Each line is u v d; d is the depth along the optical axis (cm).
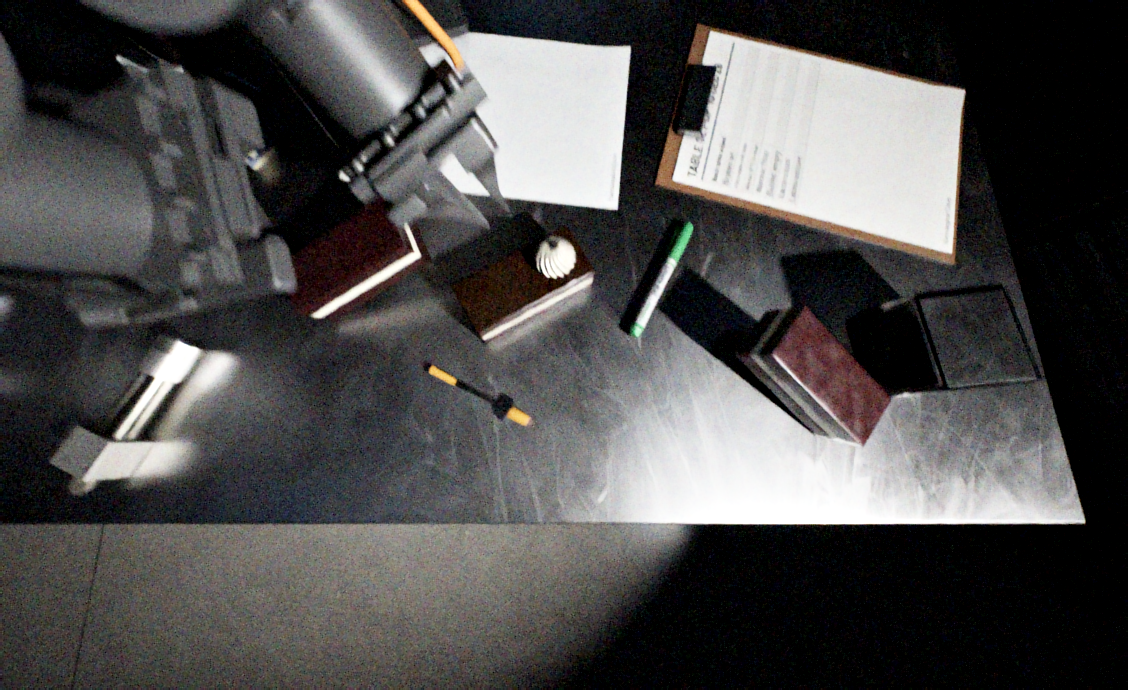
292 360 36.1
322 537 111.6
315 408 35.2
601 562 111.4
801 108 42.9
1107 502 101.7
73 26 44.1
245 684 103.3
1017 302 38.7
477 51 44.2
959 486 34.7
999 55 126.3
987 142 121.9
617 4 46.3
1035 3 110.1
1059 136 122.2
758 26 46.0
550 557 111.5
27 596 106.9
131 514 32.9
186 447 34.2
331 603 107.9
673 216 40.2
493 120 42.2
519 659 105.7
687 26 45.8
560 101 42.9
